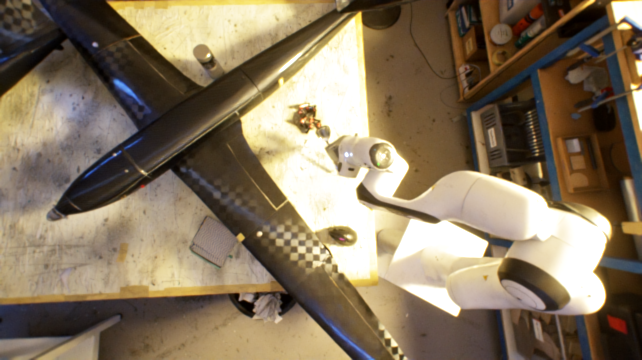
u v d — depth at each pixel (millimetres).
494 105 1587
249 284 954
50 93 1030
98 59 896
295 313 1740
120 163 775
